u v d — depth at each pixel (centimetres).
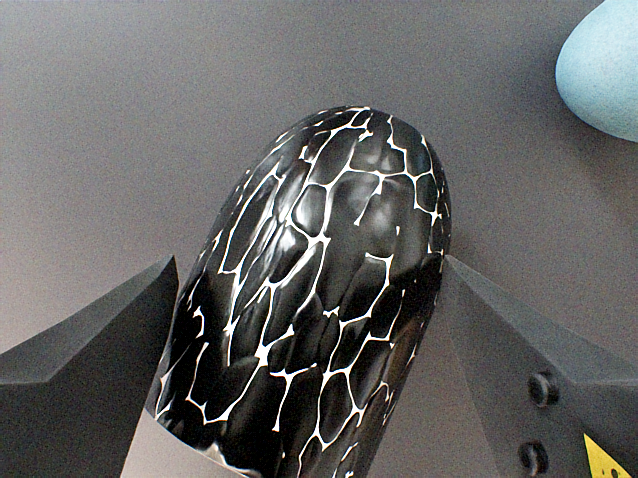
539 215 18.3
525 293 18.7
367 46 17.0
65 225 17.3
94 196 17.2
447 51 17.2
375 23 16.9
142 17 16.4
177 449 18.8
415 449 19.3
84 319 9.0
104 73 16.6
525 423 8.6
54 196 17.1
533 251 18.4
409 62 17.2
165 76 16.8
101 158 17.0
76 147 16.9
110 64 16.6
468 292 10.7
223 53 16.8
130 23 16.4
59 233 17.3
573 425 7.2
